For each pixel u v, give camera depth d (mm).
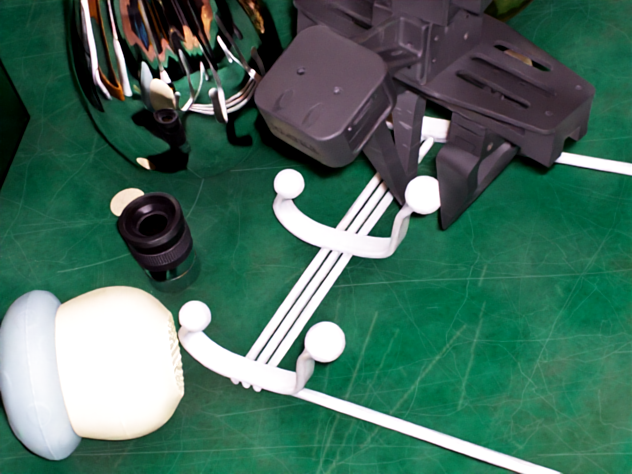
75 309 784
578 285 825
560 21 952
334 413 806
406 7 669
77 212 935
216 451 806
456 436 782
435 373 808
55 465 822
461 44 701
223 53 846
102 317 774
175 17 824
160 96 847
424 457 778
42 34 1047
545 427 774
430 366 812
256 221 901
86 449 824
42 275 909
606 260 831
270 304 860
